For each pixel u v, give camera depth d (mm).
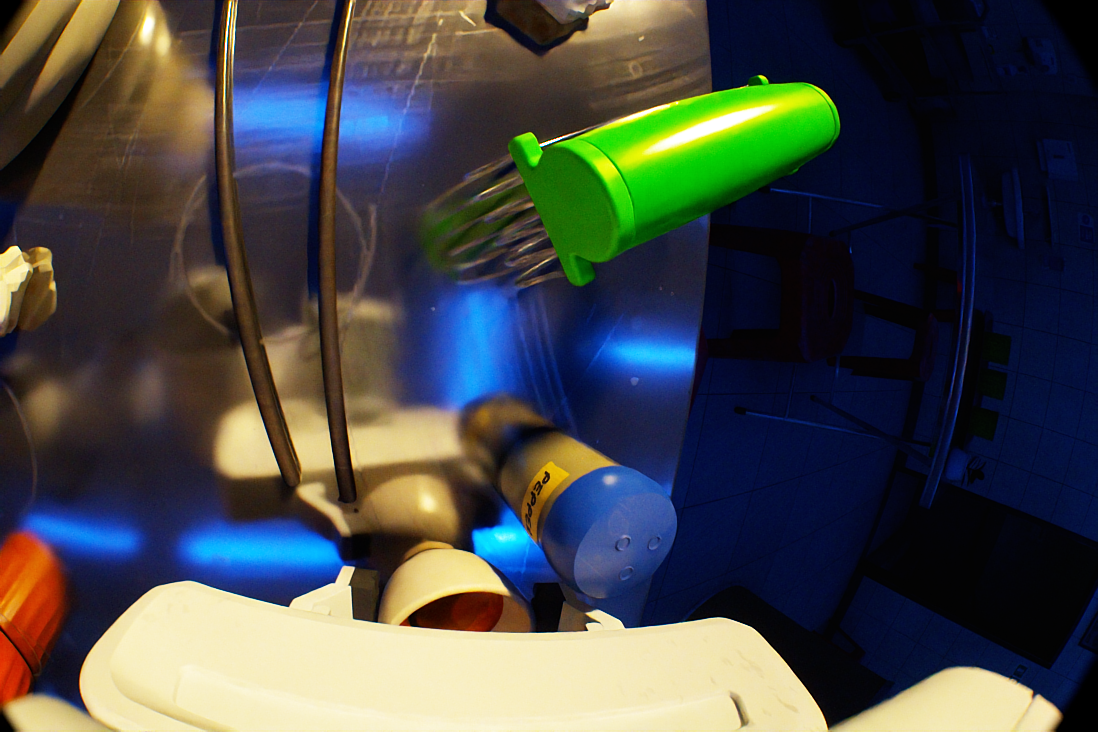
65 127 75
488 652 104
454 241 158
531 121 160
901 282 1960
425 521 176
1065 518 1036
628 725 80
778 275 1359
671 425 224
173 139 103
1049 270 1251
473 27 140
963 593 2337
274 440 137
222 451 134
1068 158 842
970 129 1612
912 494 3083
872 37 1186
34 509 90
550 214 101
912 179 1942
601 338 194
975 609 2114
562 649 109
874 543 2714
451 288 162
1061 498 1104
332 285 138
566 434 196
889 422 2206
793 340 775
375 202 143
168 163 105
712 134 85
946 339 2096
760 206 1262
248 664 74
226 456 135
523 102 157
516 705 84
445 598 156
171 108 99
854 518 2246
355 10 119
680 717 82
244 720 58
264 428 141
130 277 107
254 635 85
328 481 155
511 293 172
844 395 1768
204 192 114
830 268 775
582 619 142
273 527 148
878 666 2142
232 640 80
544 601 150
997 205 1469
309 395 146
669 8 174
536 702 85
